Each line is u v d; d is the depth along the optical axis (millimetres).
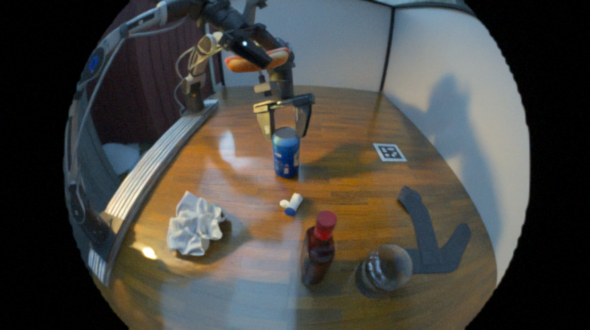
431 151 587
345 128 681
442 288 228
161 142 547
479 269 225
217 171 483
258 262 299
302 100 377
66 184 480
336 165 512
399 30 752
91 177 950
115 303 141
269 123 419
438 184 452
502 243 213
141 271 241
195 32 2512
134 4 771
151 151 512
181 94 2563
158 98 2002
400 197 404
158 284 232
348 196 425
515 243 131
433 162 535
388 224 361
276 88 349
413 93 743
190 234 305
